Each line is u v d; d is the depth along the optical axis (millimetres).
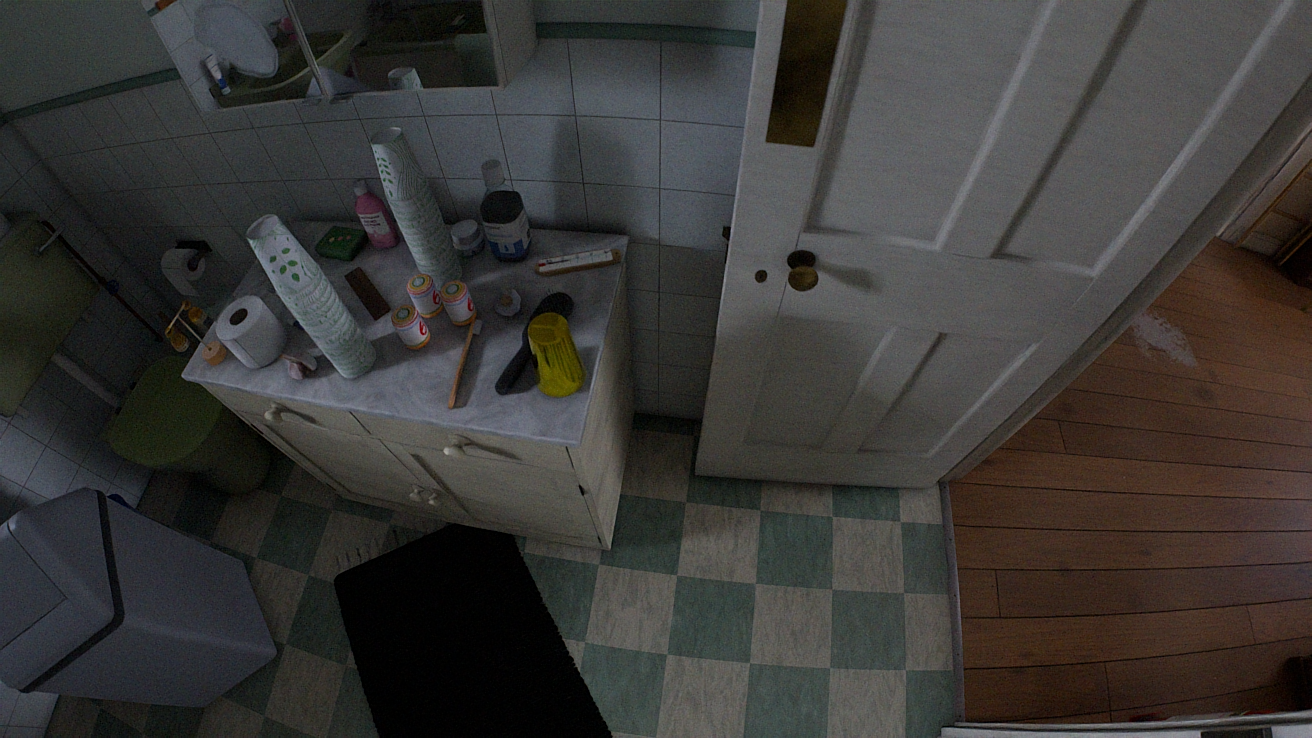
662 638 1356
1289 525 1419
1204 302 2129
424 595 1397
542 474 995
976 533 1506
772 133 651
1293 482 1525
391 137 740
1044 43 481
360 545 1473
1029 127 575
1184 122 514
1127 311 855
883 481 1557
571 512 1178
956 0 475
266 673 1225
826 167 697
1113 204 652
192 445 1167
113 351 1365
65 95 821
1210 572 1357
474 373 885
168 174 1044
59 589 669
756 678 1292
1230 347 1956
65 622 671
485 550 1481
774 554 1490
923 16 499
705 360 1453
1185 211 615
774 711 1241
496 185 891
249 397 927
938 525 1526
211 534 1451
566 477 988
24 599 626
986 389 1107
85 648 703
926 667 1286
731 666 1312
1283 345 1976
